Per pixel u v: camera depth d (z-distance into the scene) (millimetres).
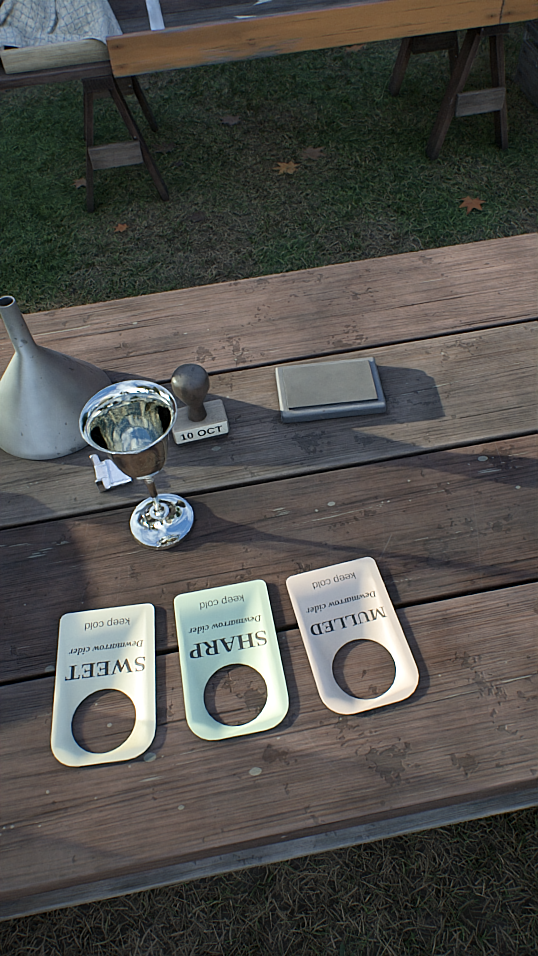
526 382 707
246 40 2062
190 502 642
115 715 530
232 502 640
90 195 2400
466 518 617
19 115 2887
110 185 2544
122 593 591
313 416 685
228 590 585
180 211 2425
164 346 766
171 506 628
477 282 801
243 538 617
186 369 629
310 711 524
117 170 2601
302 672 542
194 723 521
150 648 558
